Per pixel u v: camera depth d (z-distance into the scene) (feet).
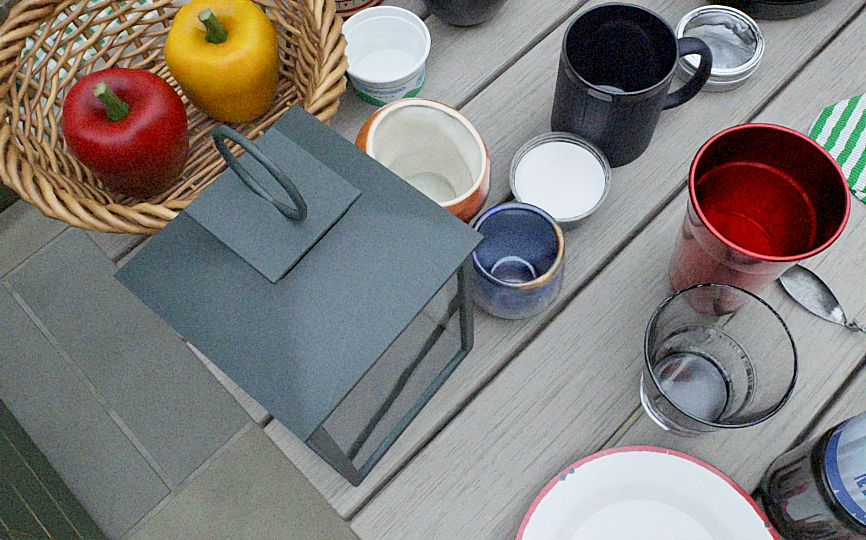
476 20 2.127
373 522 1.664
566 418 1.746
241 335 1.186
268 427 1.755
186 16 1.845
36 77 3.214
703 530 1.625
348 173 1.280
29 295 4.567
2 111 1.761
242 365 1.196
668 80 1.755
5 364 4.394
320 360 1.172
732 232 1.854
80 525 3.734
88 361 4.389
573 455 1.712
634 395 1.764
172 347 4.410
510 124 2.076
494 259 1.878
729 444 1.713
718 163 1.630
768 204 1.714
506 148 2.045
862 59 2.135
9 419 4.081
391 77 1.969
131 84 1.787
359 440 1.711
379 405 1.743
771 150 1.598
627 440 1.722
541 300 1.716
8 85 1.823
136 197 1.979
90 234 1.972
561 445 1.722
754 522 1.586
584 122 1.860
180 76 1.837
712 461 1.699
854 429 1.272
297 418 1.165
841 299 1.847
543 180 1.900
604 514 1.644
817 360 1.787
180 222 1.288
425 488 1.691
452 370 1.776
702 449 1.710
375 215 1.200
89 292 4.565
